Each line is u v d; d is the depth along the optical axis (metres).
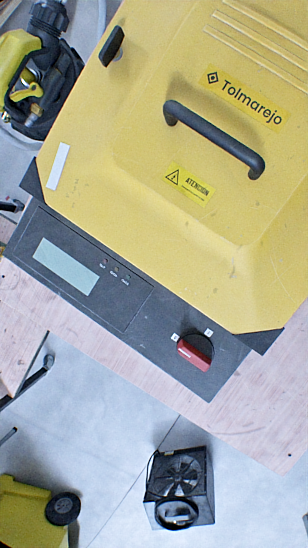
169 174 0.296
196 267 0.322
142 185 0.302
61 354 1.466
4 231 1.035
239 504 1.416
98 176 0.325
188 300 0.329
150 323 0.366
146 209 0.321
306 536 1.385
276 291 0.312
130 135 0.298
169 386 0.517
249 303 0.318
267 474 1.372
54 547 1.244
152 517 1.158
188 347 0.342
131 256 0.333
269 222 0.287
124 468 1.492
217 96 0.280
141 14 0.298
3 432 1.587
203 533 1.471
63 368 1.474
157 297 0.360
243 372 0.492
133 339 0.372
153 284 0.359
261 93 0.273
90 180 0.329
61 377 1.483
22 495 1.505
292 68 0.266
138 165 0.300
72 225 0.366
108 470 1.509
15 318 1.072
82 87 0.317
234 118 0.280
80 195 0.333
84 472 1.535
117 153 0.302
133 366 0.523
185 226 0.309
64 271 0.374
